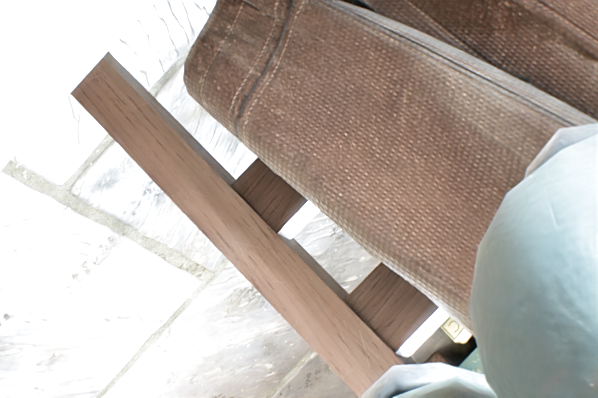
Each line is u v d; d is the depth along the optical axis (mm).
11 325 2138
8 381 2222
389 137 894
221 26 968
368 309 953
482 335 69
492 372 69
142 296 2289
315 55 927
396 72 890
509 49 859
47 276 2115
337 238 2519
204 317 2435
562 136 75
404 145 889
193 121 2083
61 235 2074
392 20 906
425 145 880
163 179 1024
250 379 2660
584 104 826
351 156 903
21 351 2193
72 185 2020
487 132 849
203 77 965
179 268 2304
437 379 89
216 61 961
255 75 948
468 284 850
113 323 2290
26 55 674
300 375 2765
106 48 703
